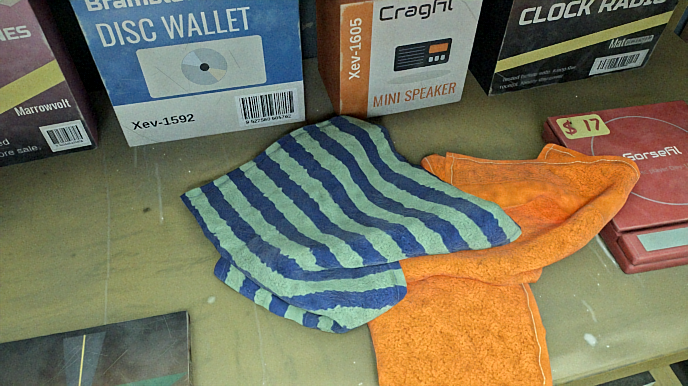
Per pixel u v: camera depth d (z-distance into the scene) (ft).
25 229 1.493
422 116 1.806
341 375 1.239
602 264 1.439
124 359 1.223
